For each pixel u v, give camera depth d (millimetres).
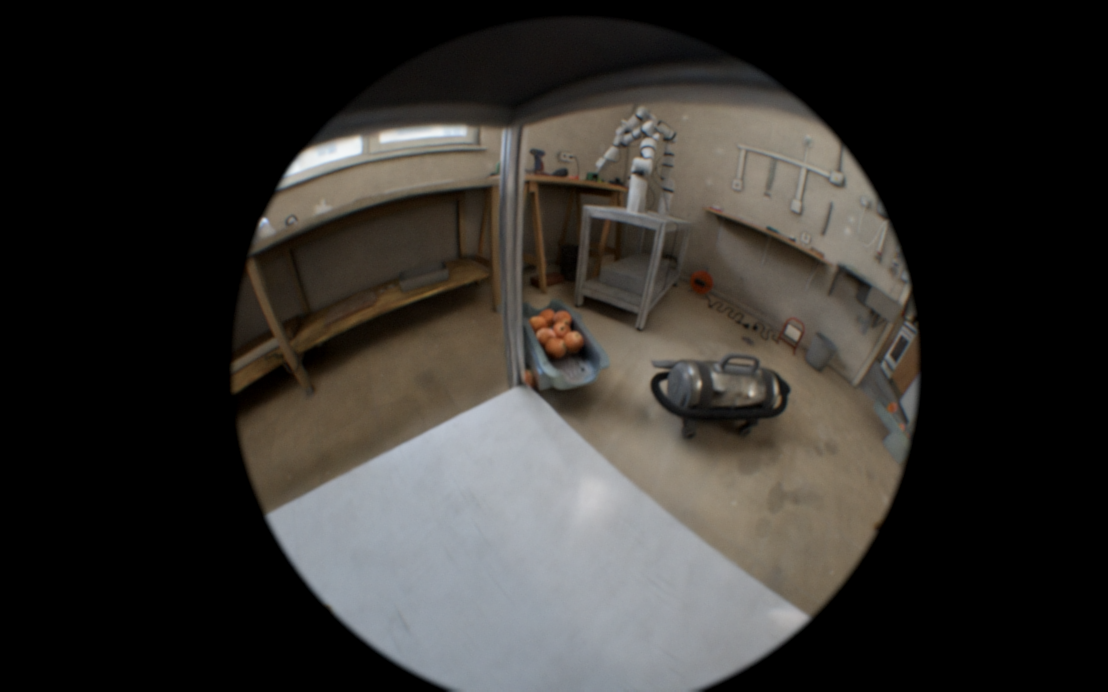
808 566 377
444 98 174
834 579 294
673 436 851
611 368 1126
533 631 229
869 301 790
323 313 925
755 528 542
